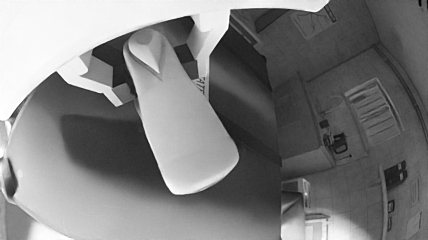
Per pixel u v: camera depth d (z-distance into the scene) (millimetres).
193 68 82
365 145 1188
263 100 302
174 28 201
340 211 1160
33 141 62
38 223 103
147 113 63
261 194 195
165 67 66
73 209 70
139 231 93
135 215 96
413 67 436
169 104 63
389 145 930
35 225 96
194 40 76
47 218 54
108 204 87
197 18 58
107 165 96
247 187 181
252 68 330
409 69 576
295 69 2197
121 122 113
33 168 58
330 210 1258
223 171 62
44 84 74
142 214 99
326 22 1421
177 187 57
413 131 614
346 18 1224
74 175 78
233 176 172
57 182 68
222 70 239
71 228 63
